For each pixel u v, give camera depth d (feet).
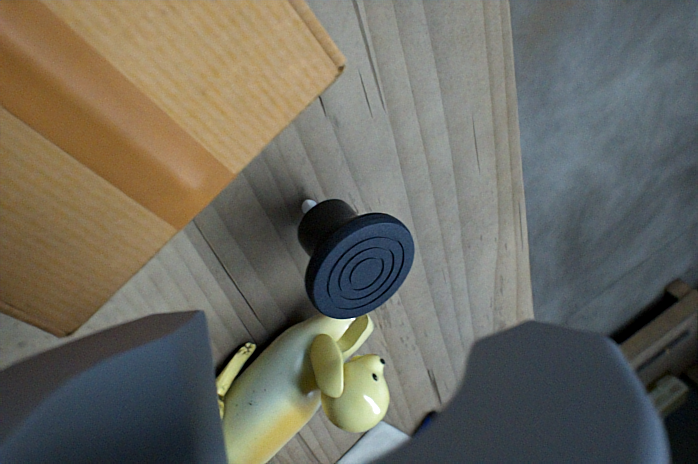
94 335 0.377
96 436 0.307
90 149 0.438
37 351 0.929
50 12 0.378
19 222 0.442
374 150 1.047
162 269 0.962
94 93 0.418
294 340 1.119
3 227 0.438
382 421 1.568
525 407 0.241
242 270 1.047
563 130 5.999
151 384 0.348
